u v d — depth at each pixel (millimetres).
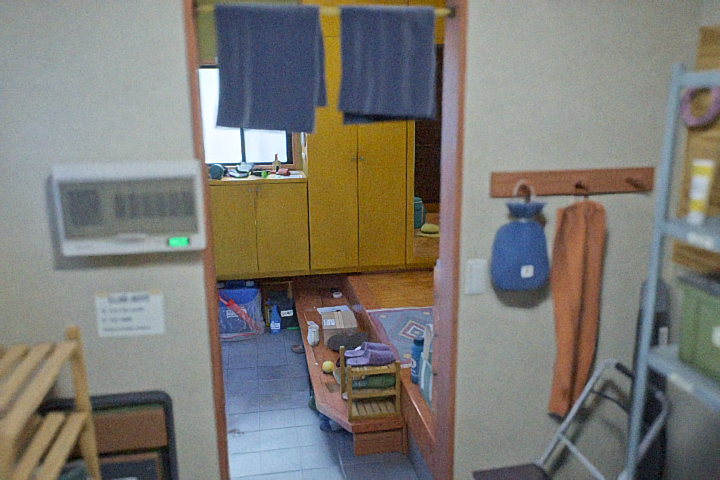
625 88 1991
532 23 1883
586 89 1968
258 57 1795
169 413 1925
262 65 1804
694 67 2017
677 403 2193
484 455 2248
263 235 4426
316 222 4473
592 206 1967
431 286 4410
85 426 1709
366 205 4509
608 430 2323
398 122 4399
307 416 3418
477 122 1930
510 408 2218
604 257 2133
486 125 1937
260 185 4332
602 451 2342
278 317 4569
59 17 1647
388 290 4332
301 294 4875
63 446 1544
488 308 2101
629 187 2063
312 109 1862
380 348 3078
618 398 2294
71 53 1674
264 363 4093
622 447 2355
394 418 3011
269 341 4455
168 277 1875
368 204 4510
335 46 4190
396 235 4609
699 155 1986
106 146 1749
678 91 1421
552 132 1983
